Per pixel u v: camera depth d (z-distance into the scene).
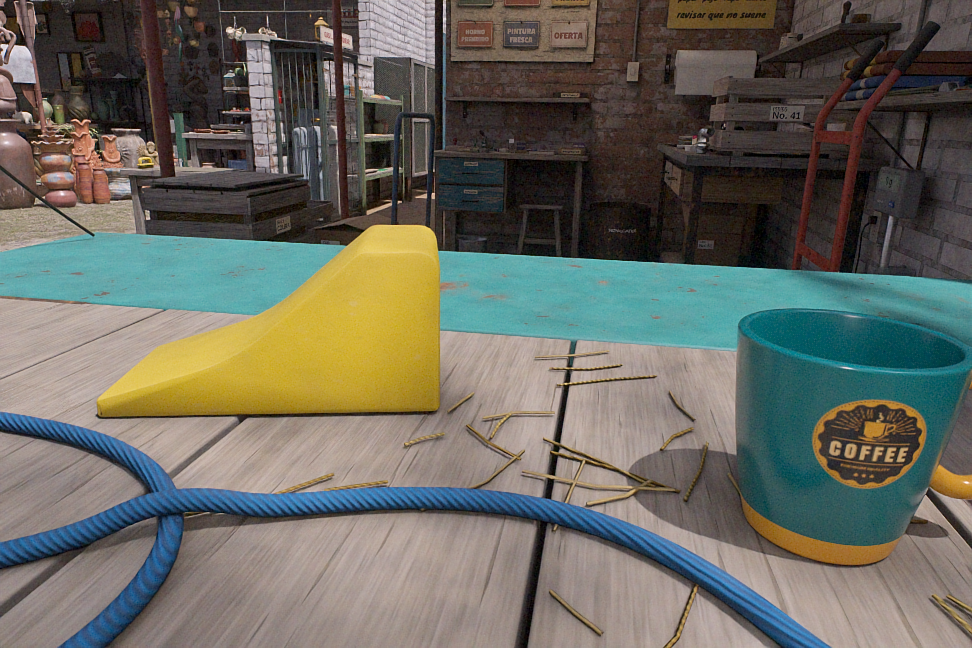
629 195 4.638
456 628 0.238
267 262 0.834
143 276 0.748
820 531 0.269
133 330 0.555
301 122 5.778
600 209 4.324
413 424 0.397
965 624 0.242
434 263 0.382
